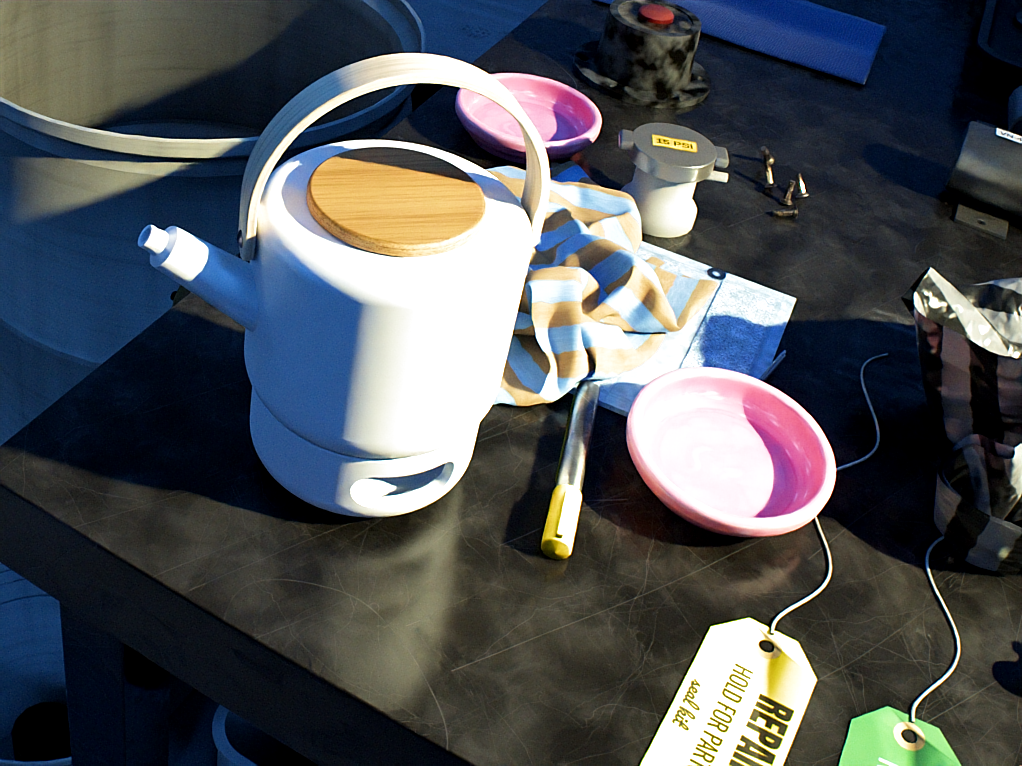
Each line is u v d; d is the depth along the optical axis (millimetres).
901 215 954
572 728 547
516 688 565
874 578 630
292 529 644
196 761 1560
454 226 573
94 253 1282
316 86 562
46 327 1372
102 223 1258
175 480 668
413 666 573
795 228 927
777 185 981
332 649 579
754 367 774
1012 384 642
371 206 583
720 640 592
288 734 612
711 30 1221
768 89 1132
